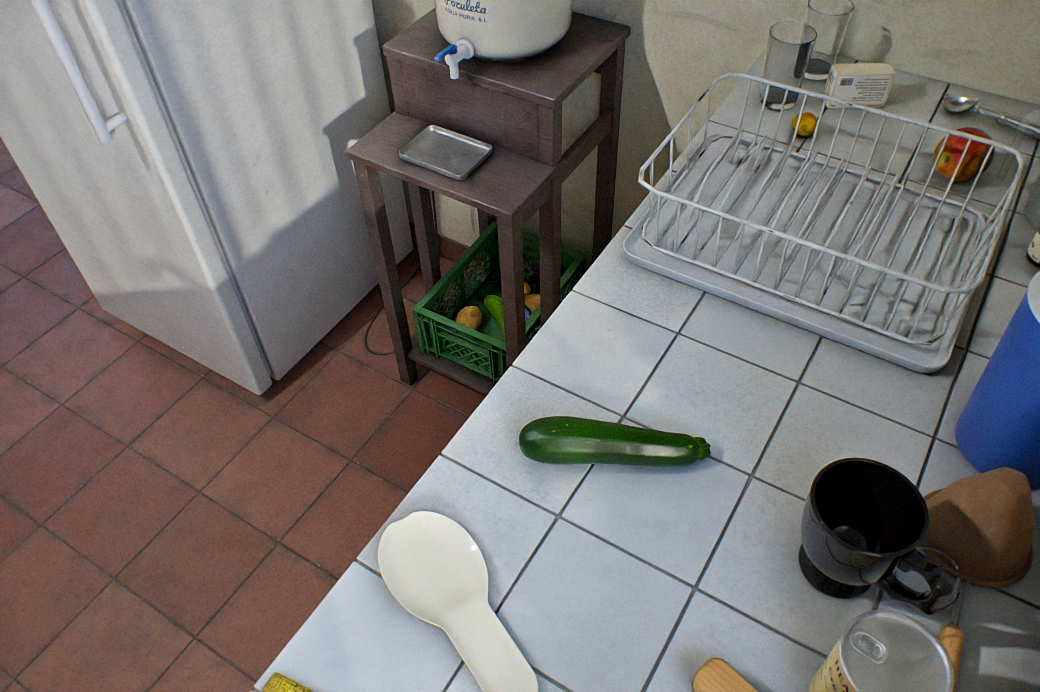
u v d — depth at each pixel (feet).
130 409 6.850
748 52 4.911
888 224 3.609
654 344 3.236
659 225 3.654
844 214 3.187
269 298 6.334
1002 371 2.549
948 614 2.485
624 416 3.022
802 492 2.778
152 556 5.951
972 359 3.135
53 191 6.185
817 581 2.530
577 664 2.421
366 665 2.440
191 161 5.189
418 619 2.528
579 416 3.017
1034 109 4.204
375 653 2.463
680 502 2.768
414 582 2.570
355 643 2.485
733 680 2.267
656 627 2.487
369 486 6.280
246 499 6.241
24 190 8.886
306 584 5.768
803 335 3.243
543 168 5.003
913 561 2.244
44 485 6.383
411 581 2.570
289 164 5.955
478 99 4.982
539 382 3.128
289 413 6.769
